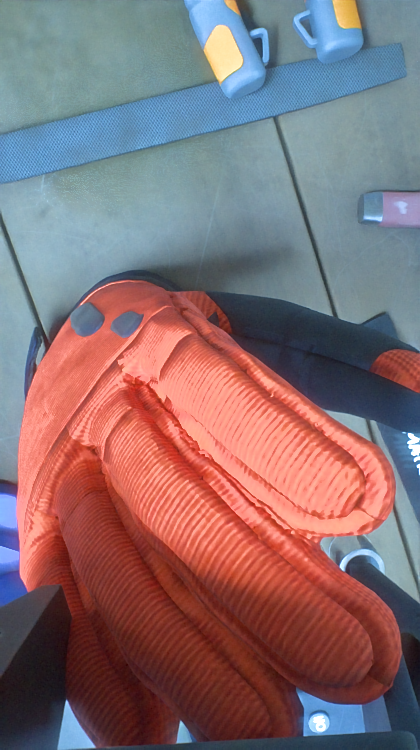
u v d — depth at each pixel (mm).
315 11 264
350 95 294
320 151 297
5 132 292
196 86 291
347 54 273
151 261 302
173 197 298
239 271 304
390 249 304
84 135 283
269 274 304
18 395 308
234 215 300
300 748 72
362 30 291
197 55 290
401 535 333
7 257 299
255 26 289
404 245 304
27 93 289
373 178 300
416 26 291
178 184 297
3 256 299
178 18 287
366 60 288
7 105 290
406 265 306
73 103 290
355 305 307
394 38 292
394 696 102
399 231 303
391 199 288
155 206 298
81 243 299
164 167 296
